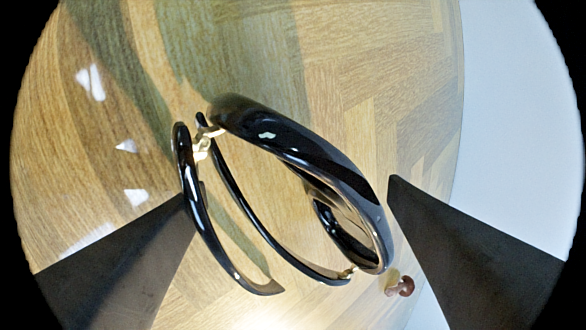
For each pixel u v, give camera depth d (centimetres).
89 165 7.3
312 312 21.5
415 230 7.1
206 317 13.2
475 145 36.7
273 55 11.3
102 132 7.4
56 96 5.5
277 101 12.3
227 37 9.6
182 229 7.5
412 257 39.0
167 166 9.6
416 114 23.0
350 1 13.3
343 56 14.3
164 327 11.2
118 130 7.8
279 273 16.3
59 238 6.5
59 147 6.2
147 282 5.0
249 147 12.0
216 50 9.5
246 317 15.6
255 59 10.8
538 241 29.5
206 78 9.6
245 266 14.1
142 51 7.5
